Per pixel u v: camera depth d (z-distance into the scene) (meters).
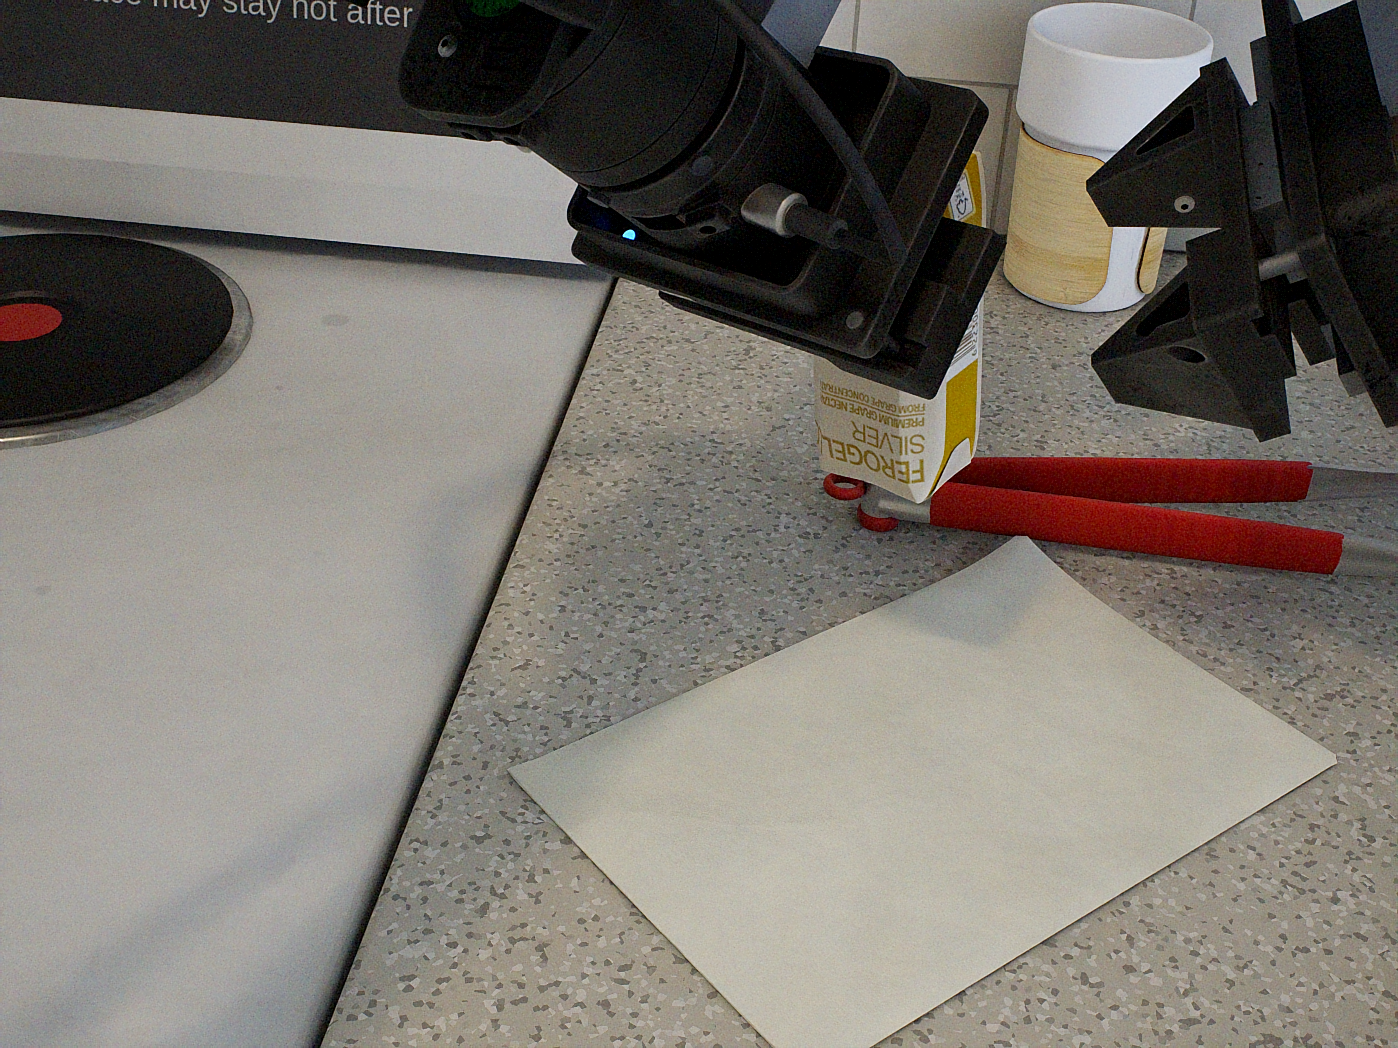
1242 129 0.454
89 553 0.630
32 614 0.599
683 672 0.576
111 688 0.568
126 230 0.858
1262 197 0.435
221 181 0.816
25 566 0.622
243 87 0.798
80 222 0.863
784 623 0.601
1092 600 0.616
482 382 0.746
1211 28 0.807
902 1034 0.455
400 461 0.691
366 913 0.497
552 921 0.483
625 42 0.373
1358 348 0.435
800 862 0.504
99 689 0.568
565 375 0.755
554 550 0.632
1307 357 0.481
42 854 0.505
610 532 0.643
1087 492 0.659
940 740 0.551
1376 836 0.525
